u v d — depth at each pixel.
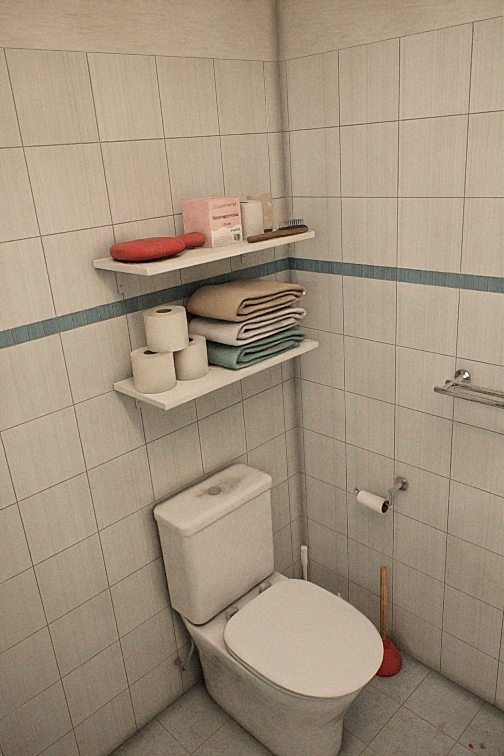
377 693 2.095
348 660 1.666
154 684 2.035
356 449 2.110
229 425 2.030
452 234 1.619
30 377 1.493
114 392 1.677
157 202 1.647
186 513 1.798
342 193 1.829
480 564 1.881
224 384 1.636
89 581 1.752
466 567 1.924
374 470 2.080
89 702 1.848
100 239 1.550
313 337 2.095
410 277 1.750
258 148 1.865
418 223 1.680
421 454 1.915
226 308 1.638
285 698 1.653
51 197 1.436
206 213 1.565
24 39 1.322
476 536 1.860
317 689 1.591
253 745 1.947
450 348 1.727
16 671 1.641
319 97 1.785
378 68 1.626
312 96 1.801
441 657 2.122
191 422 1.905
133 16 1.489
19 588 1.594
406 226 1.709
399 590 2.170
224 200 1.583
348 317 1.958
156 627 1.985
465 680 2.074
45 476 1.580
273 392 2.155
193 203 1.590
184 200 1.709
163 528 1.822
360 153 1.744
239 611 1.877
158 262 1.447
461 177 1.554
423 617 2.125
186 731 2.011
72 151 1.449
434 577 2.033
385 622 2.139
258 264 1.969
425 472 1.925
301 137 1.875
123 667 1.918
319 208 1.908
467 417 1.756
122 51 1.487
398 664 2.169
